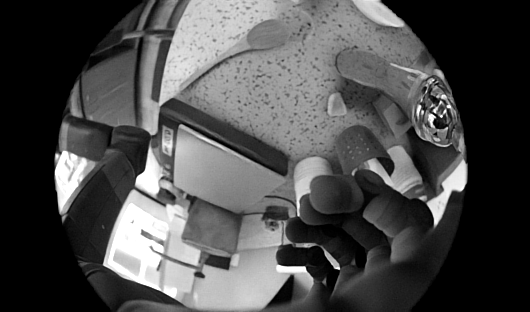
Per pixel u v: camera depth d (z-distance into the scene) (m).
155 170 2.185
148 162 2.022
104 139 0.146
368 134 0.197
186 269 1.991
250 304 0.540
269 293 0.497
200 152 0.236
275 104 0.230
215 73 0.194
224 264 0.925
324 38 0.128
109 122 0.751
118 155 0.123
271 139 0.291
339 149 0.245
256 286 0.600
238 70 0.189
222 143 0.235
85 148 0.112
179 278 1.805
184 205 0.594
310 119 0.241
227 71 0.191
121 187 0.116
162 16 0.425
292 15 0.109
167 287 2.318
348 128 0.232
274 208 0.508
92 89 0.335
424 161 0.148
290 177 0.377
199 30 0.131
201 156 0.244
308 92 0.203
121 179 0.120
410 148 0.222
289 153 0.313
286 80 0.194
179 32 0.127
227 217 0.421
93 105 0.435
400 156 0.213
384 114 0.159
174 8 0.395
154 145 0.976
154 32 0.304
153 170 2.199
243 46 0.148
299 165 0.322
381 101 0.173
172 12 0.424
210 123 0.229
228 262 0.951
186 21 0.113
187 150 0.236
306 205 0.056
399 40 0.069
